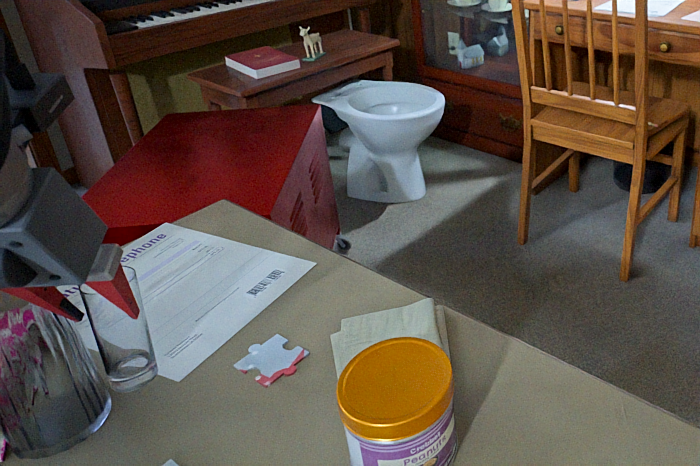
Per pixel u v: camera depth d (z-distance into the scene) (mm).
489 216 2237
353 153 2333
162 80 2245
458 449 565
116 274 461
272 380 636
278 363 657
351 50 2322
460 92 2661
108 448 568
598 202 2323
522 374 645
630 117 1735
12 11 2191
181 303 749
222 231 892
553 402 612
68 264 405
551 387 629
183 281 788
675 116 1945
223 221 917
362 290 770
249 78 2038
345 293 765
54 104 419
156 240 870
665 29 1794
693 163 2579
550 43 2205
